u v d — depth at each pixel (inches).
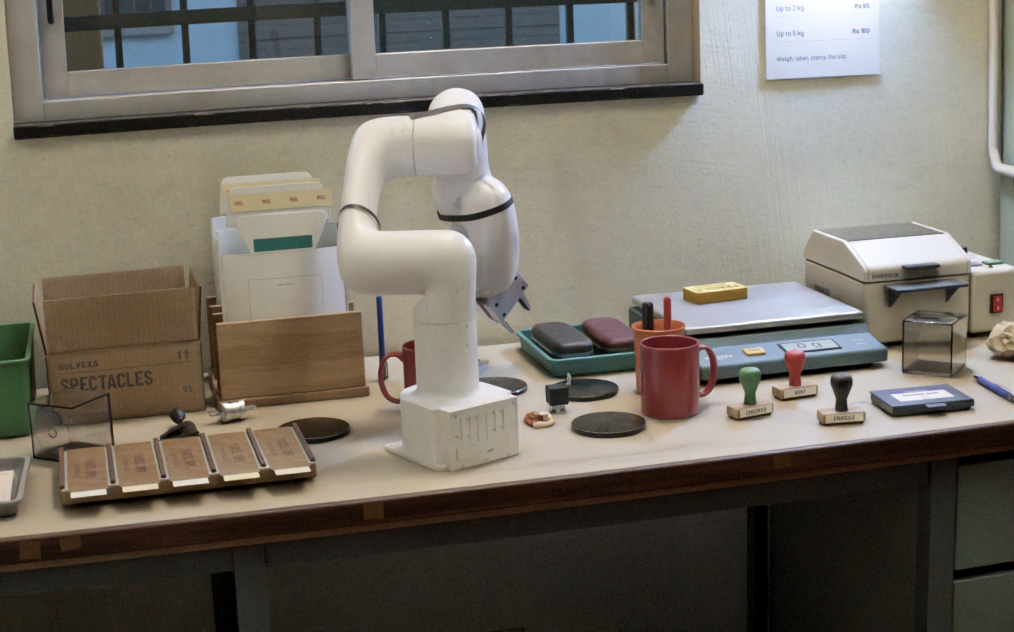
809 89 108.55
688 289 103.01
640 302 103.66
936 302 101.21
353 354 93.78
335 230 94.21
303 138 100.54
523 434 85.87
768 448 81.98
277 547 76.95
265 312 92.60
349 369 93.89
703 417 87.76
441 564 108.35
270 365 92.64
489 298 96.14
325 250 93.40
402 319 104.41
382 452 83.60
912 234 107.97
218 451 81.23
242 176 98.26
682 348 86.84
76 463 79.91
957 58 110.94
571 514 80.51
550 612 111.08
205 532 74.56
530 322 106.67
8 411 87.71
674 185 107.40
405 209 103.07
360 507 76.25
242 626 77.12
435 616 108.96
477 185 90.00
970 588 87.56
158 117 97.33
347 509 76.11
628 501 81.16
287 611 106.21
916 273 100.45
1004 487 86.86
